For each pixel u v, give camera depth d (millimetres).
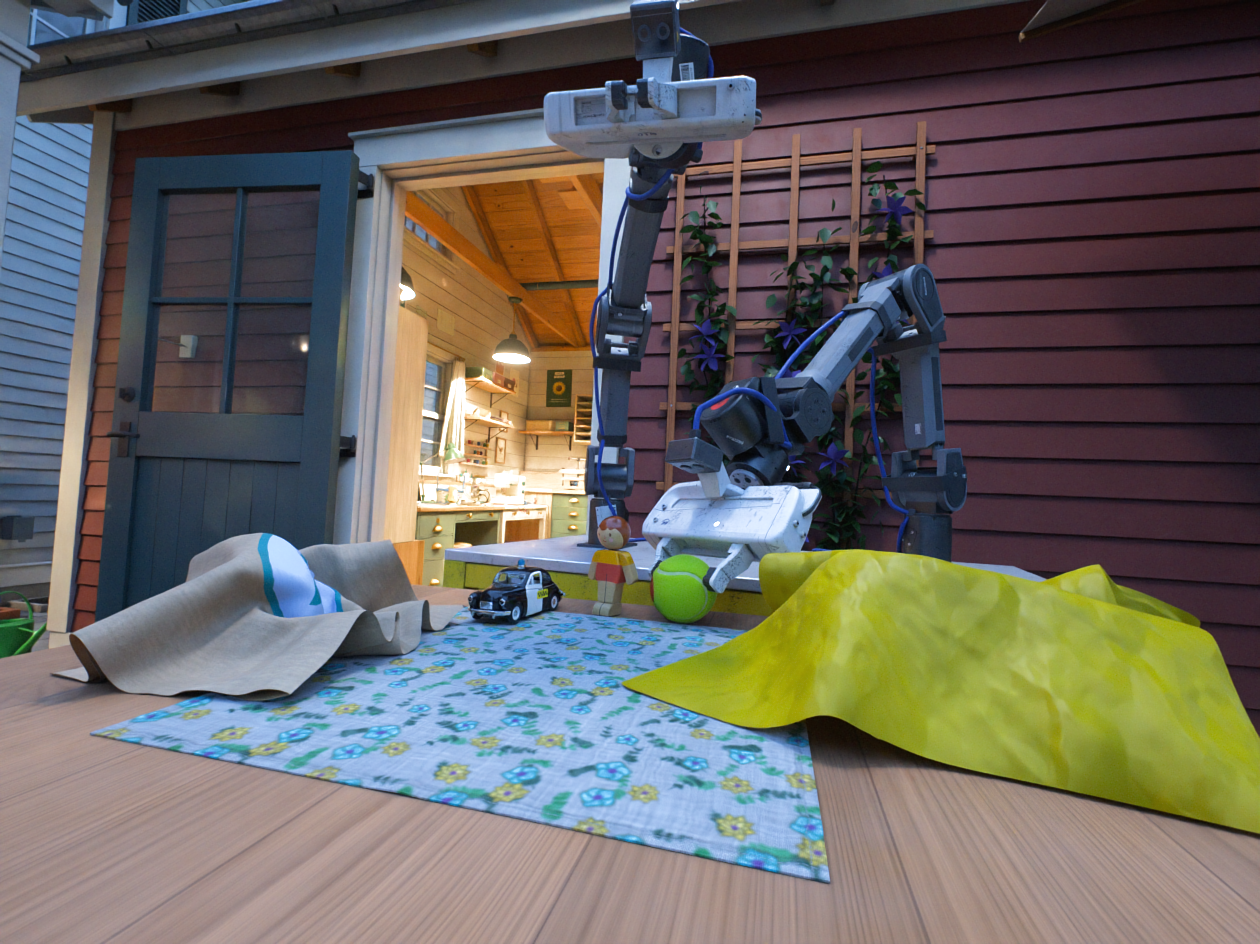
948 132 1560
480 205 4895
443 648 407
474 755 246
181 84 1940
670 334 1715
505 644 426
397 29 1745
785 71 1679
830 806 219
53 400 3542
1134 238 1448
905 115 1594
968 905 167
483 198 4848
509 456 5685
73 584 2207
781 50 1681
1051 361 1474
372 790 216
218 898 157
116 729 256
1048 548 1451
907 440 792
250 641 344
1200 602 1370
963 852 193
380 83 2000
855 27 1639
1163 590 1390
